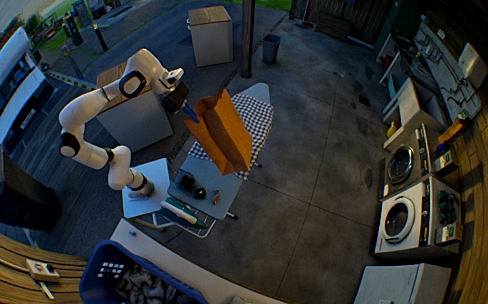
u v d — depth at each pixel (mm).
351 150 2235
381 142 2319
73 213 1710
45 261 551
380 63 3402
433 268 768
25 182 1165
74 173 1968
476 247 539
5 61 1197
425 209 1062
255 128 1264
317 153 2199
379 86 2966
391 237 1320
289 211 1858
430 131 1366
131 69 546
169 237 1692
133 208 1119
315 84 2830
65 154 571
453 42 1213
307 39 3627
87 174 1975
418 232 1041
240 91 2677
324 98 2677
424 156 1285
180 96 677
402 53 2154
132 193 1093
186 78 2828
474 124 966
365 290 1293
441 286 664
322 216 1830
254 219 1814
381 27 3227
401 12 2278
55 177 1913
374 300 1091
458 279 577
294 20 4173
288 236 1733
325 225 1783
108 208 1790
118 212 1779
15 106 1918
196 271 819
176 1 5095
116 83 638
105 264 784
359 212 1842
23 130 2269
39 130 2329
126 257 768
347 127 2418
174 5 4846
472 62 724
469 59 769
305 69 3022
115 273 710
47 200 1486
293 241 1709
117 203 1827
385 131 2423
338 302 1383
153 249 858
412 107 1672
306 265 1590
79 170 1994
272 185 1994
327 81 2892
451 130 1131
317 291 1457
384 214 1645
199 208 996
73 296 507
